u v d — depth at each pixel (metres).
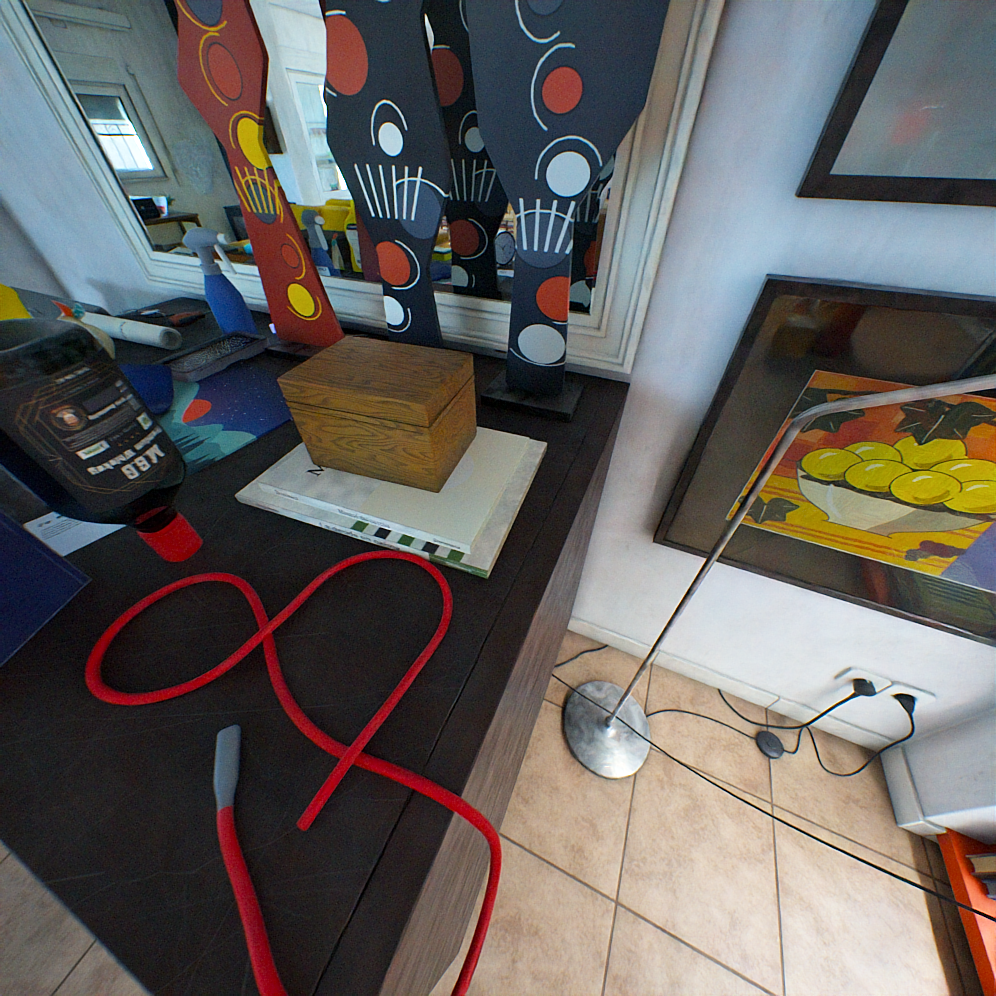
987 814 0.812
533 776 1.035
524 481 0.469
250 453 0.526
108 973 0.786
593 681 1.217
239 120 0.535
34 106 0.859
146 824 0.242
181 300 1.011
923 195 0.414
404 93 0.449
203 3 0.464
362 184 0.539
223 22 0.469
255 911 0.210
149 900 0.218
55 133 0.884
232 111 0.531
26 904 0.856
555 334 0.551
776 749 1.068
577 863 0.911
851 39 0.391
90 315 0.804
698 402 0.681
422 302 0.613
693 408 0.691
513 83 0.399
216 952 0.205
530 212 0.467
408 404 0.359
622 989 0.776
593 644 1.306
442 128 0.456
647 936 0.828
